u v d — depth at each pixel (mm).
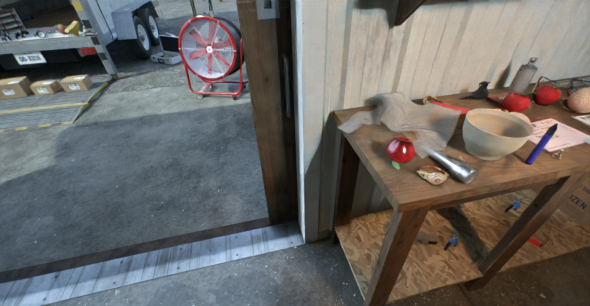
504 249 1066
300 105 1005
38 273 1433
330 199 1383
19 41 3351
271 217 1610
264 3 926
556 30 1044
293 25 900
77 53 3737
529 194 1581
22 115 2811
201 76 2926
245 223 1666
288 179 1443
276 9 911
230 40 2743
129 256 1499
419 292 1141
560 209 1478
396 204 645
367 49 911
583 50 1144
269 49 991
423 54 977
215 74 3133
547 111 970
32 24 4222
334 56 902
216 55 2897
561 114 951
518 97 923
